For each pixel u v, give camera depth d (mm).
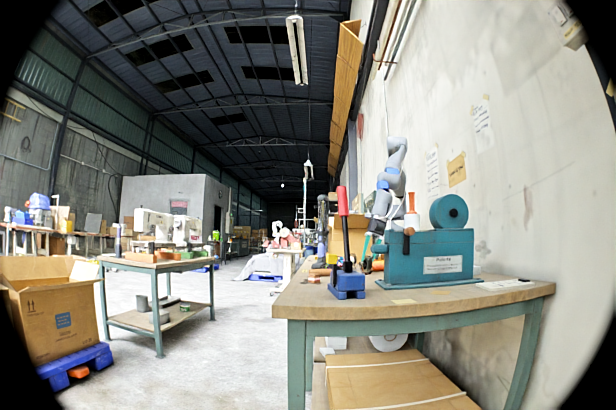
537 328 540
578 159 476
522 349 554
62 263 1358
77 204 6730
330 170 10498
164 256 2172
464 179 1182
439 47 1319
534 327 541
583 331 391
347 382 1020
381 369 1134
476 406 674
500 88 822
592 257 415
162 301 2579
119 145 8844
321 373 1316
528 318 564
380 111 3067
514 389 527
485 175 994
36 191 4919
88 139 7081
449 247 781
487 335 866
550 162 597
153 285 1706
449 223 794
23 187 4408
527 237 711
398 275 777
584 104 423
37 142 4808
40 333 824
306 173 5726
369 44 2979
